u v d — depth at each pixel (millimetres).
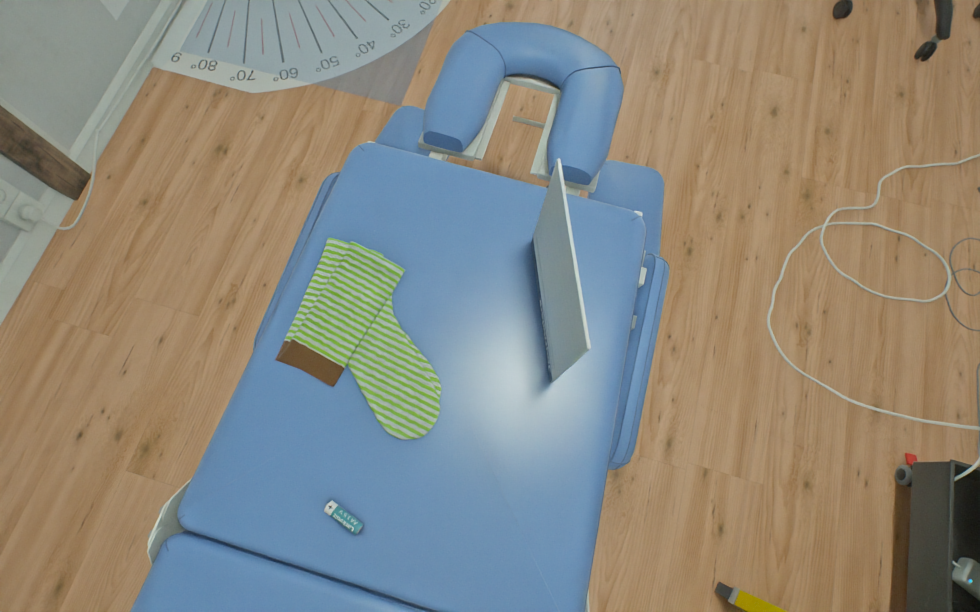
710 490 1305
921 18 1762
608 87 836
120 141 1575
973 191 1568
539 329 694
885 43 1728
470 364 678
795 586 1243
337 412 658
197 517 619
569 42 876
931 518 1149
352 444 646
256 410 657
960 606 1148
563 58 863
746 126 1624
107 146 1569
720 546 1267
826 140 1613
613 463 727
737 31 1734
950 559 1081
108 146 1569
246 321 1415
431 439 650
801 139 1613
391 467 639
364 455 643
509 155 1581
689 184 1560
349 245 697
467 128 797
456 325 693
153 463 1304
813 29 1741
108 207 1510
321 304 687
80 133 1506
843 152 1601
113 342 1393
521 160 1576
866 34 1738
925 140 1618
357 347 676
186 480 1293
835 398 1377
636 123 1621
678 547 1265
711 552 1262
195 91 1632
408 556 610
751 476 1316
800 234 1517
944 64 1706
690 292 1459
